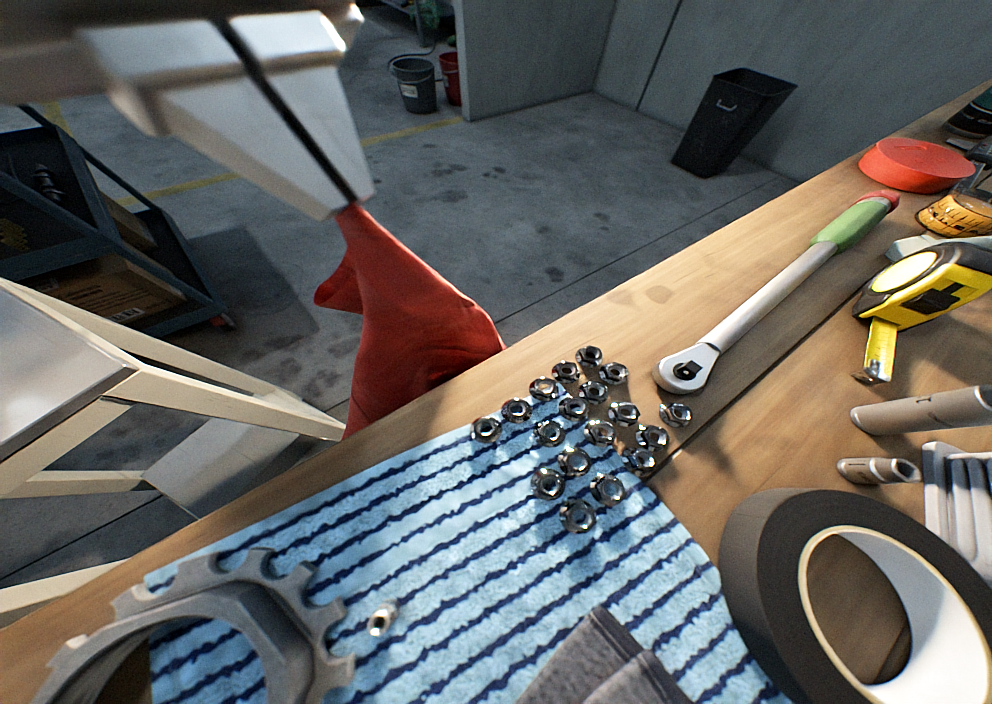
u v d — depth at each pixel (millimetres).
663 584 156
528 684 135
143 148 1867
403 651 139
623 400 213
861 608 158
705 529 174
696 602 153
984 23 1275
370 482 174
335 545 158
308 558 155
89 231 741
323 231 1552
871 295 255
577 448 188
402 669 136
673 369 208
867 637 152
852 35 1523
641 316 253
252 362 1155
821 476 192
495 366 222
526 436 192
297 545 157
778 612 133
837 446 203
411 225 1608
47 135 1016
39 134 1005
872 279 267
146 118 83
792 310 264
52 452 298
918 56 1429
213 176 1751
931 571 147
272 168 91
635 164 2033
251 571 146
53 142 1009
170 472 673
